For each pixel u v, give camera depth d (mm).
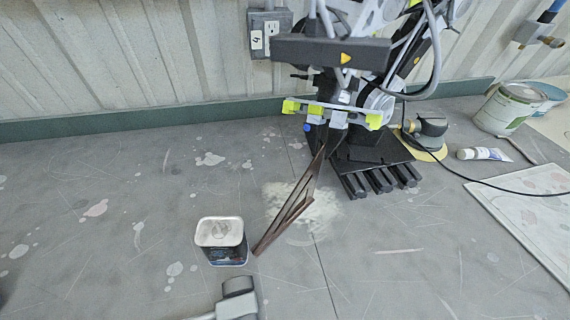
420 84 737
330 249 430
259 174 554
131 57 570
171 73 618
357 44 209
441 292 382
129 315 355
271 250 427
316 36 235
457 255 425
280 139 644
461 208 496
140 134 650
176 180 538
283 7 525
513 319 358
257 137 648
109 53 558
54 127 608
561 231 455
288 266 408
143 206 489
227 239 337
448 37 700
